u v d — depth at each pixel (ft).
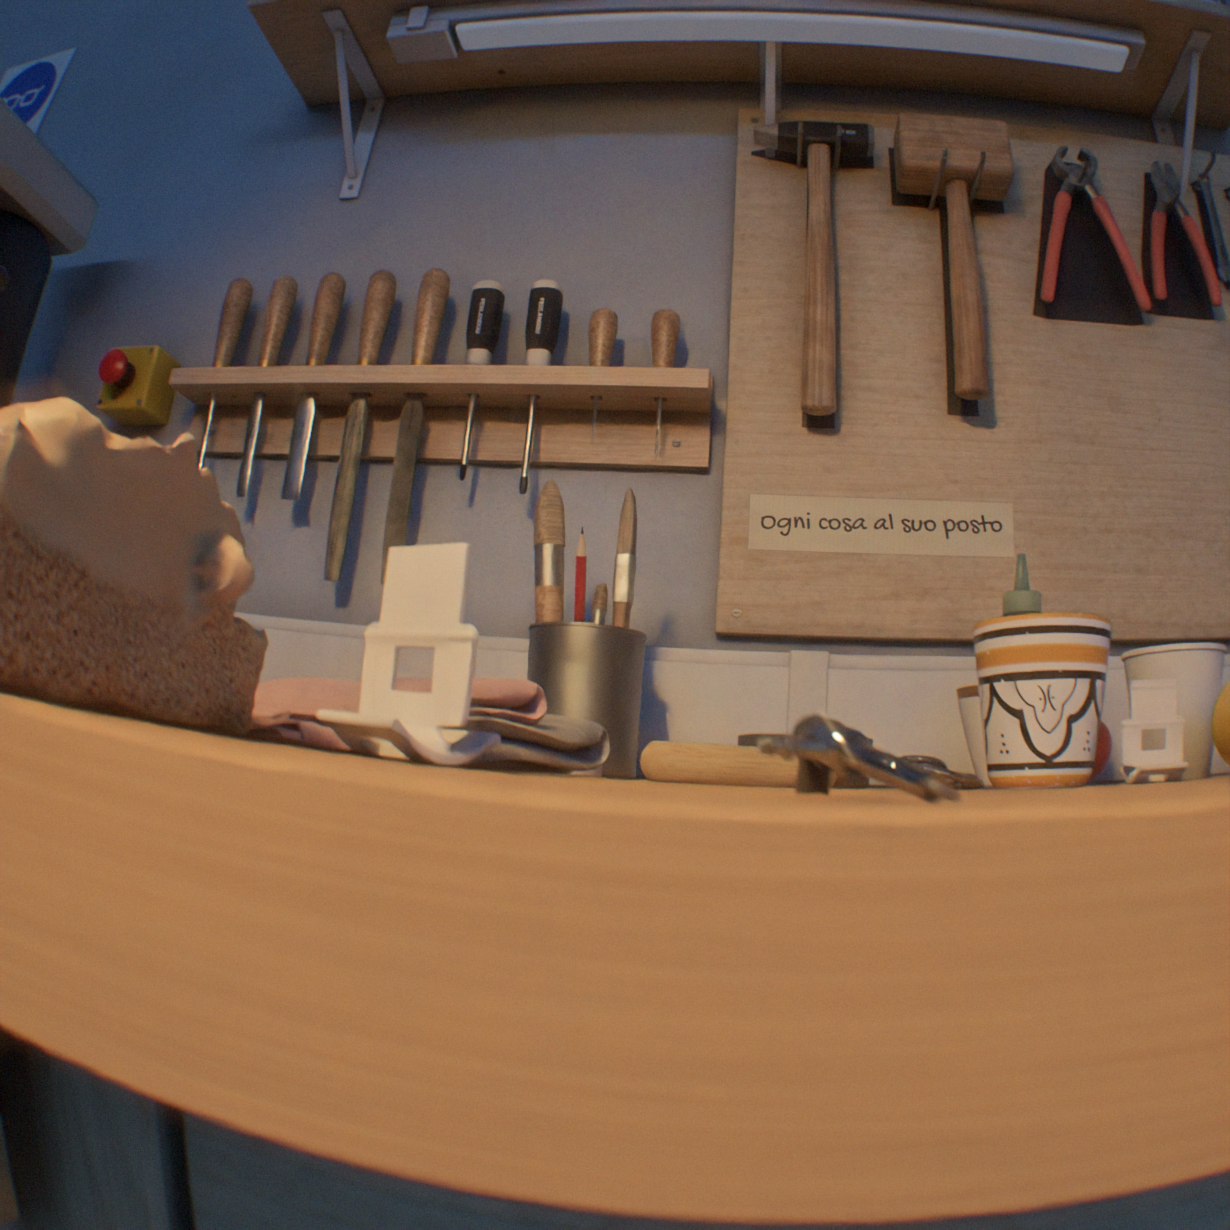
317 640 2.694
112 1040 0.283
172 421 3.183
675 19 2.928
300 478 2.910
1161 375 2.871
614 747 2.142
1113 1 2.689
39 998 0.288
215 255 3.386
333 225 3.364
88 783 0.316
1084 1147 0.248
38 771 0.319
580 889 0.295
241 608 2.949
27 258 2.786
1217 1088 0.247
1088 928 0.275
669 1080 0.272
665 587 2.861
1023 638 1.537
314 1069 0.278
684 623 2.825
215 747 0.321
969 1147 0.254
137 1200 0.417
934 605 2.724
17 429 0.442
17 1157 0.424
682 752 1.655
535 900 0.294
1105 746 2.250
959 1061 0.265
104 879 0.304
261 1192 0.436
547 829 0.302
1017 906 0.280
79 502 0.500
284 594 2.951
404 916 0.295
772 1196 0.255
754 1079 0.270
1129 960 0.269
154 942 0.295
